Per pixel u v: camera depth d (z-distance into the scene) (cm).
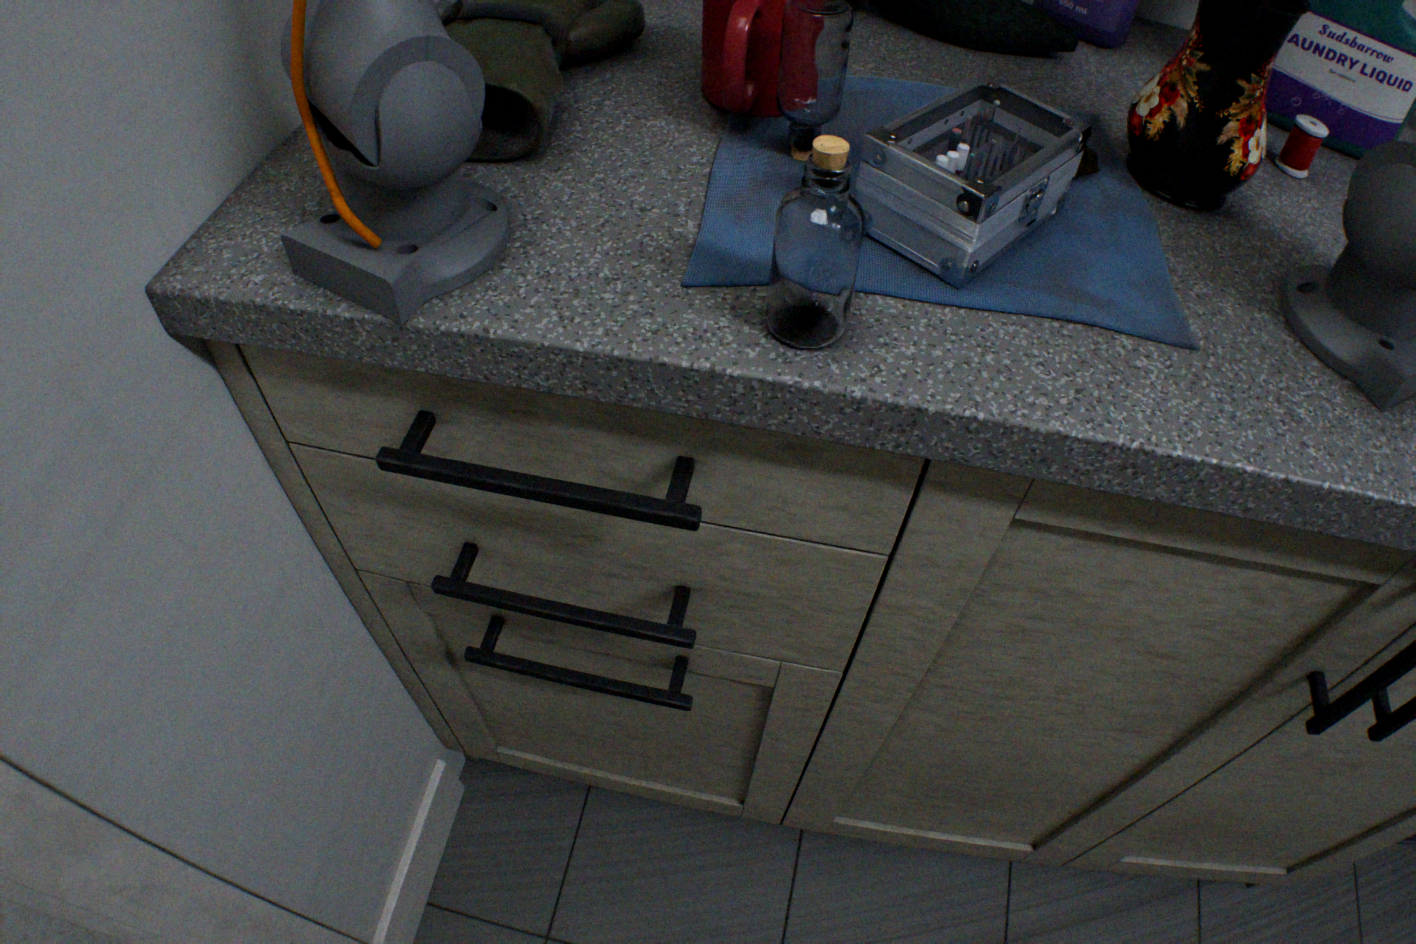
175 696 51.0
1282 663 52.7
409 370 43.4
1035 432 37.3
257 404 52.9
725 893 105.0
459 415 49.1
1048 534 47.5
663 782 98.9
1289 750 61.8
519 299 41.5
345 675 76.2
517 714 90.6
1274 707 56.6
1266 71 42.4
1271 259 46.9
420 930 100.0
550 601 57.7
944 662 61.8
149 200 41.5
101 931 47.1
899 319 41.2
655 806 112.4
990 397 38.1
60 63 32.6
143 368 44.0
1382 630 46.4
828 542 51.3
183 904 50.5
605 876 106.0
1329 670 51.2
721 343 39.8
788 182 48.6
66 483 39.2
